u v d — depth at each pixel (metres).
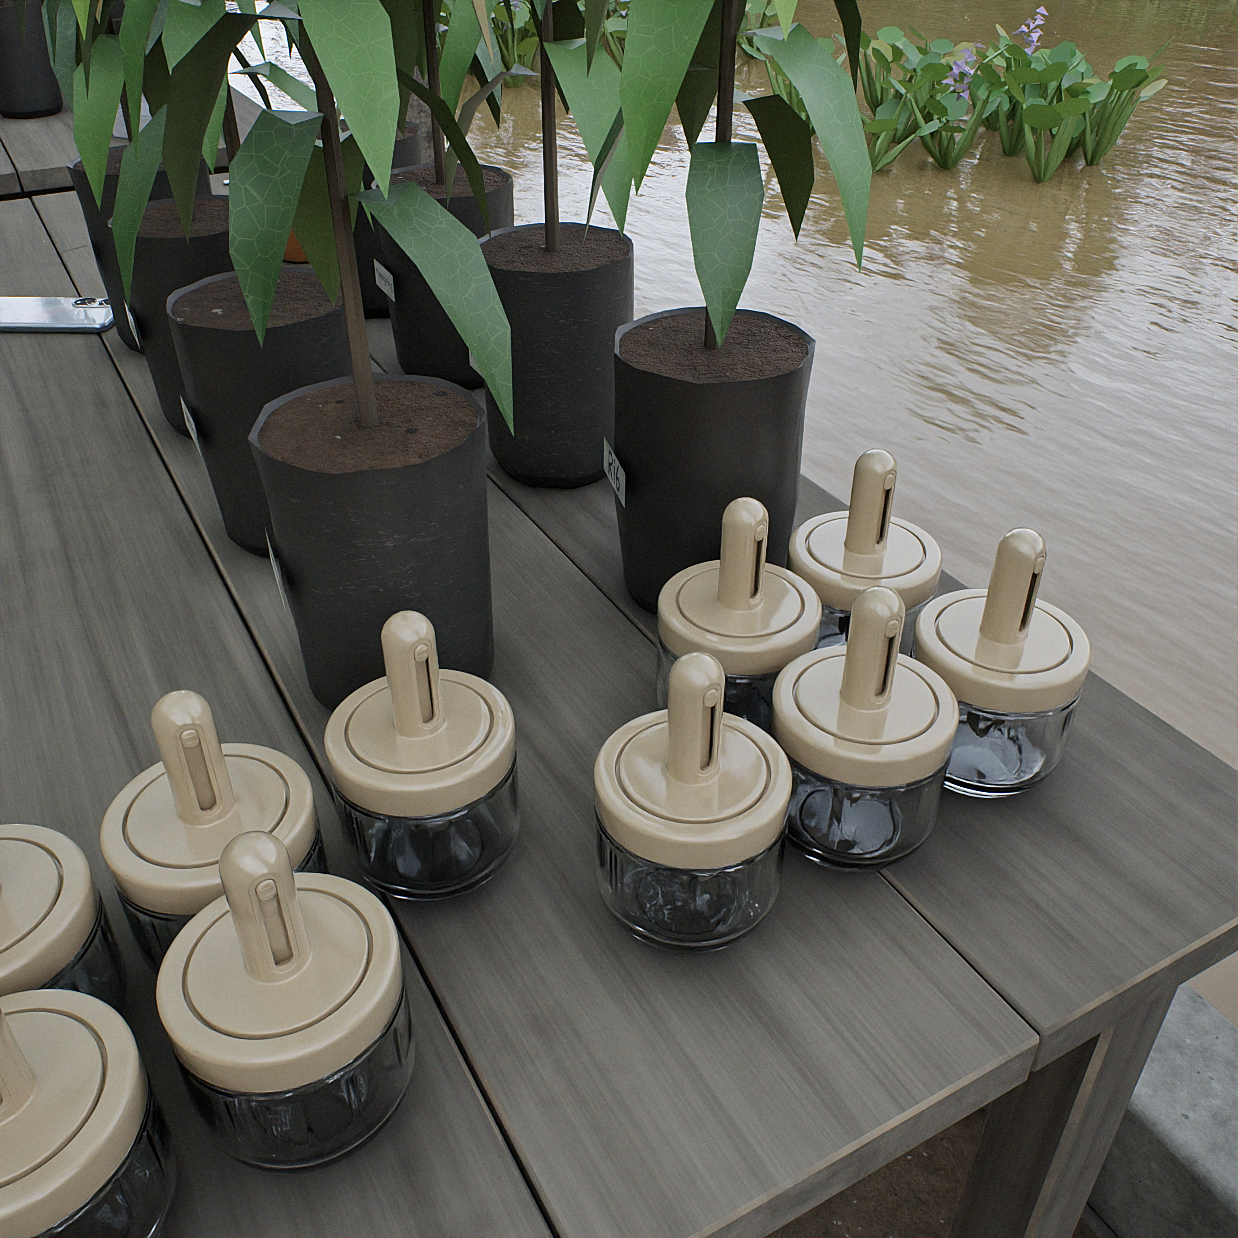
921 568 0.601
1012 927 0.512
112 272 1.007
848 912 0.518
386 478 0.525
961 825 0.564
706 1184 0.416
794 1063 0.456
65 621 0.711
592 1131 0.433
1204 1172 0.876
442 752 0.482
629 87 0.524
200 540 0.790
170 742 0.425
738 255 0.558
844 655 0.539
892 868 0.541
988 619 0.543
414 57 0.537
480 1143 0.430
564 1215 0.407
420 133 1.084
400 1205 0.411
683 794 0.461
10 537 0.794
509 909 0.521
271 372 0.681
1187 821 0.565
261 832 0.371
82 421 0.945
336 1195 0.414
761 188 0.554
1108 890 0.529
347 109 0.436
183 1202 0.413
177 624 0.707
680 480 0.636
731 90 0.566
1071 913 0.519
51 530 0.801
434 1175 0.420
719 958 0.498
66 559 0.770
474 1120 0.438
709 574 0.594
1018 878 0.536
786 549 0.695
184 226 0.534
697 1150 0.427
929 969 0.493
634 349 0.642
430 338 0.955
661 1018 0.473
